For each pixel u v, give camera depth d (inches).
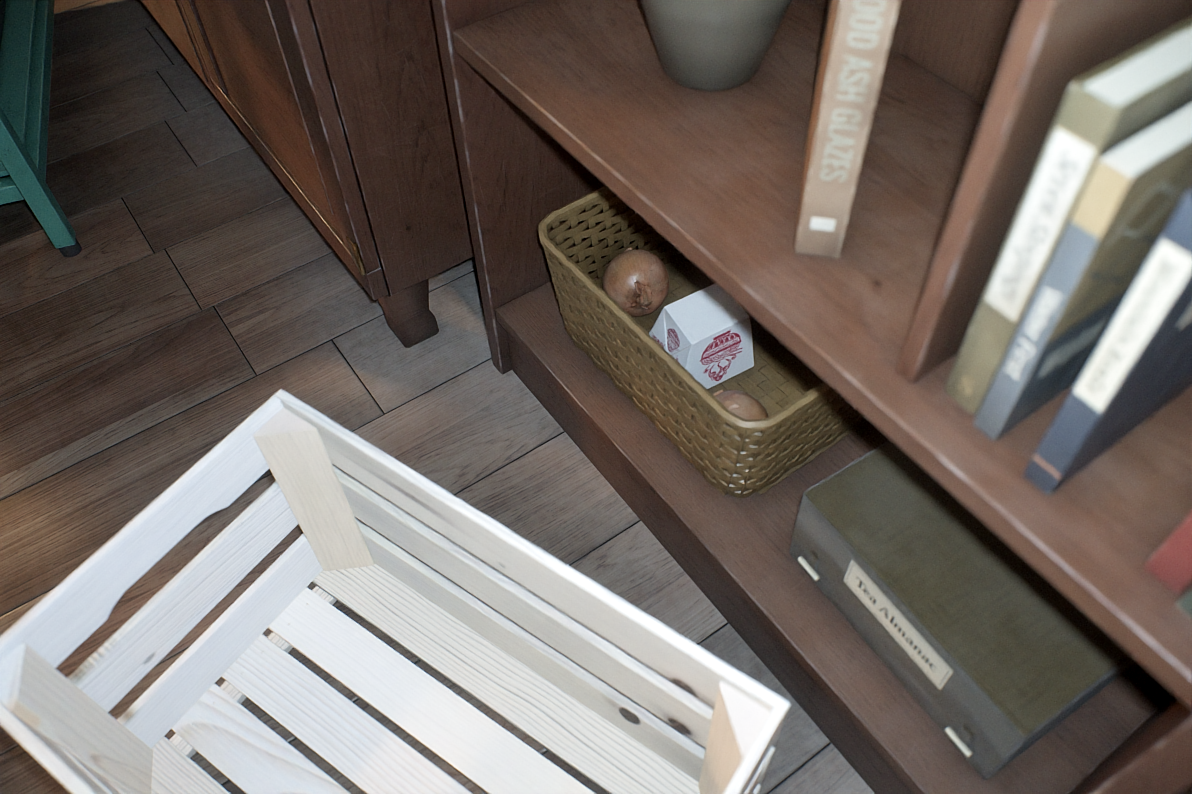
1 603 39.68
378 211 40.69
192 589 32.99
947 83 30.04
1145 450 21.12
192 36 51.31
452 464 43.67
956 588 29.42
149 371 47.54
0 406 46.32
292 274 51.69
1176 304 15.93
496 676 36.57
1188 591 18.96
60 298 50.90
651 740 33.83
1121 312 16.65
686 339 37.19
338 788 34.06
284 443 32.51
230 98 51.50
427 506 30.96
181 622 33.28
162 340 48.84
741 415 35.42
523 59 31.28
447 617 38.14
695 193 26.88
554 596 29.67
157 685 33.89
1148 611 18.72
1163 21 17.70
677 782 33.97
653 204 26.63
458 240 44.63
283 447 32.67
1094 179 16.08
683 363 37.96
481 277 42.13
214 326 49.38
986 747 28.69
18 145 47.36
